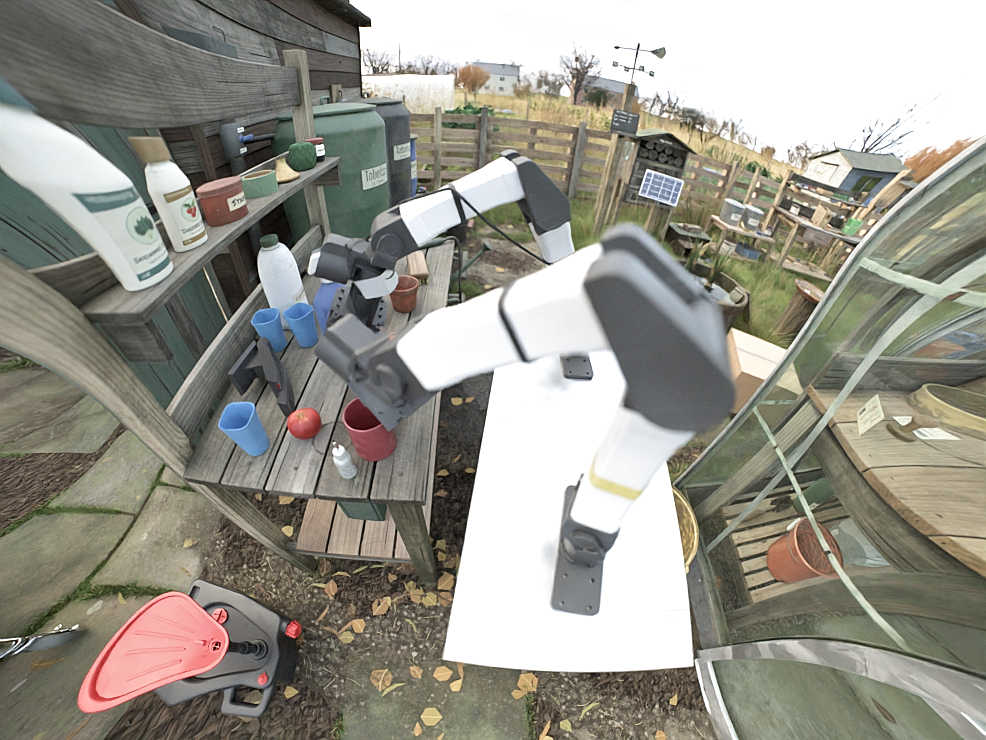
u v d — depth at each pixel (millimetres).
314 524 973
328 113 1189
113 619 852
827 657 544
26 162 267
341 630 971
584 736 774
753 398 932
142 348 385
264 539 830
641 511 525
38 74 315
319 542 935
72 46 338
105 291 372
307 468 578
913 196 475
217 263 1415
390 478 584
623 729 785
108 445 1301
